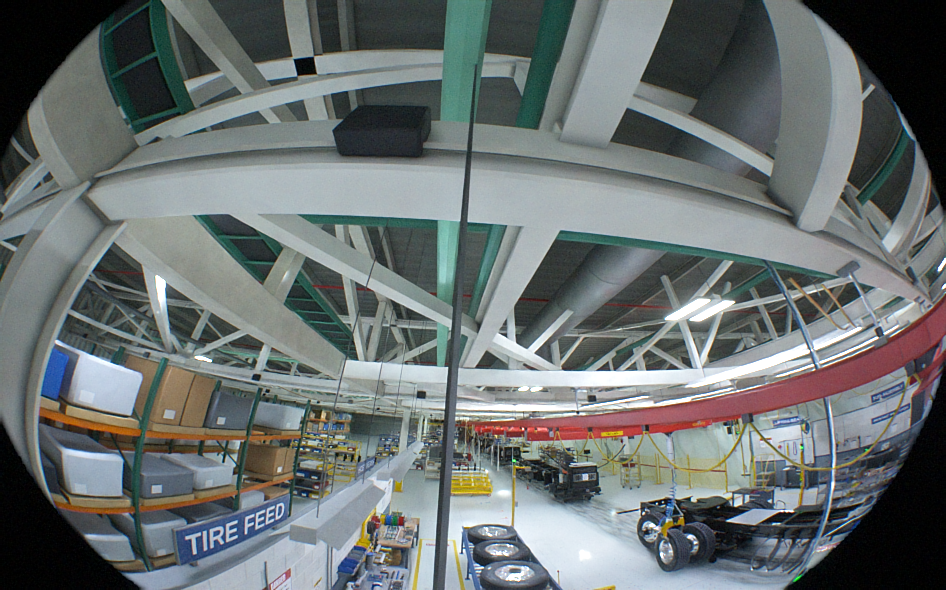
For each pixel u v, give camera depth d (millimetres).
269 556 1080
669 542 2957
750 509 2907
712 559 2390
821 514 1325
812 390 853
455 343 207
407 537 4061
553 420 4152
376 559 3250
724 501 3552
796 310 1151
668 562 2674
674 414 1838
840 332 1435
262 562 980
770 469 5671
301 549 1501
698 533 2906
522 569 2899
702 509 3541
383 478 2152
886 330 1515
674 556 2593
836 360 2845
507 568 2958
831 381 757
